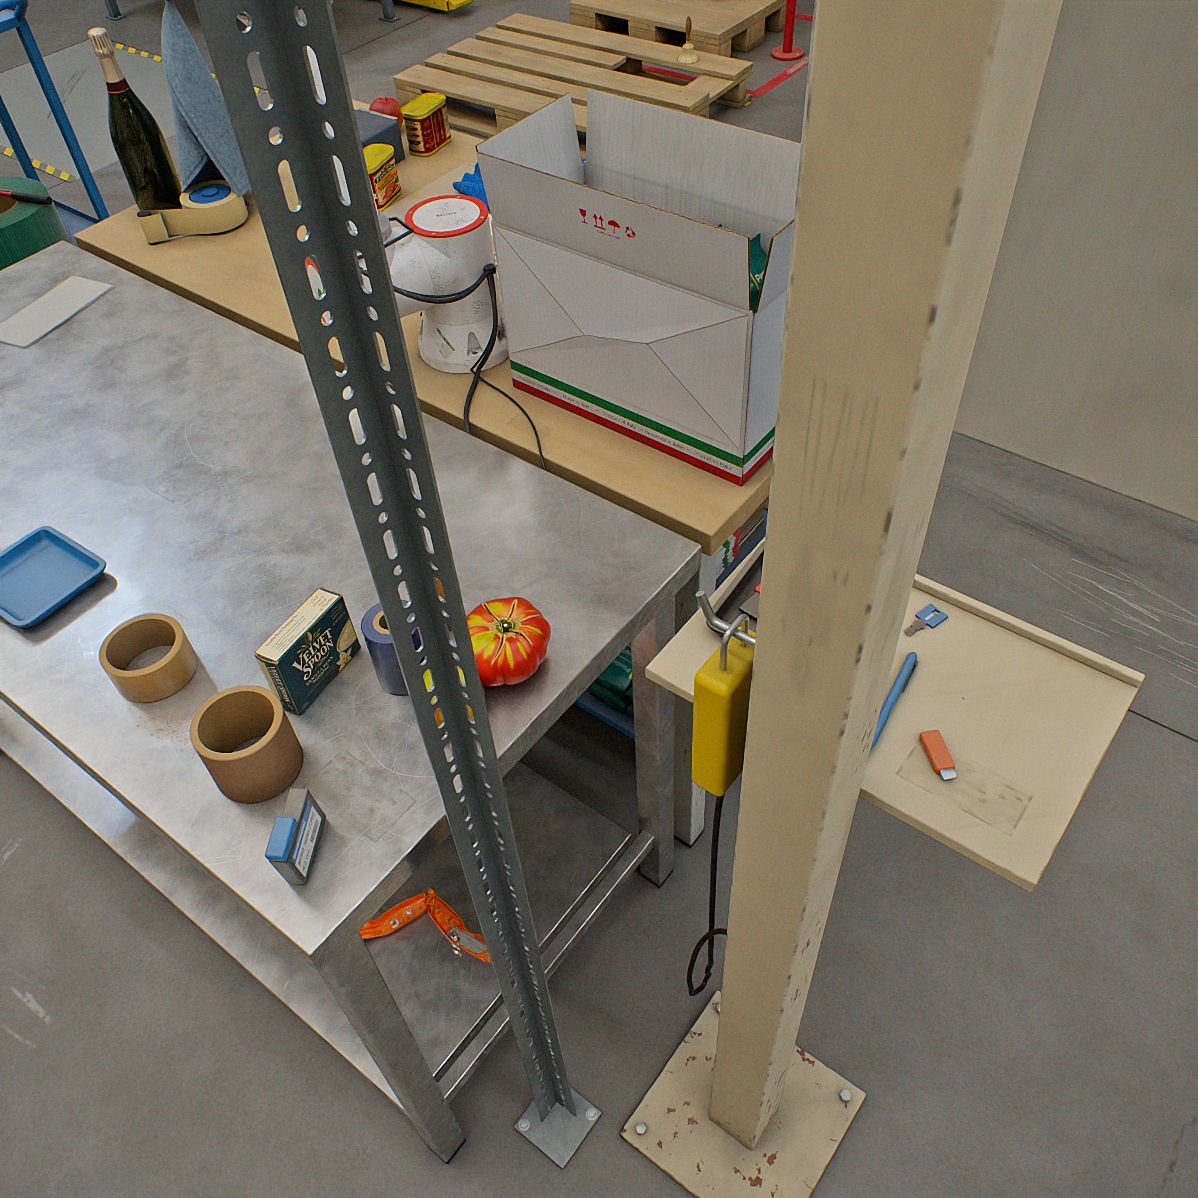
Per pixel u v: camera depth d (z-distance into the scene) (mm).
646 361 1298
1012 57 425
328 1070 1698
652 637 1361
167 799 1063
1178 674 2151
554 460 1397
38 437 1487
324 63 466
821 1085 1634
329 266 553
